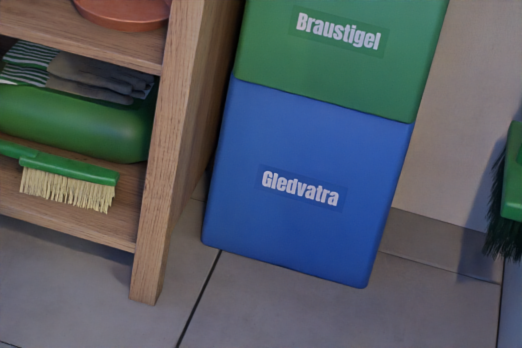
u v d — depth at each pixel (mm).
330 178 1854
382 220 1874
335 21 1698
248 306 1873
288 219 1915
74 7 1708
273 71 1765
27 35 1628
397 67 1715
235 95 1816
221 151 1877
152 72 1612
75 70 1946
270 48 1745
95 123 1895
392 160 1810
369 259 1919
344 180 1850
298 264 1958
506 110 2027
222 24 1773
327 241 1919
